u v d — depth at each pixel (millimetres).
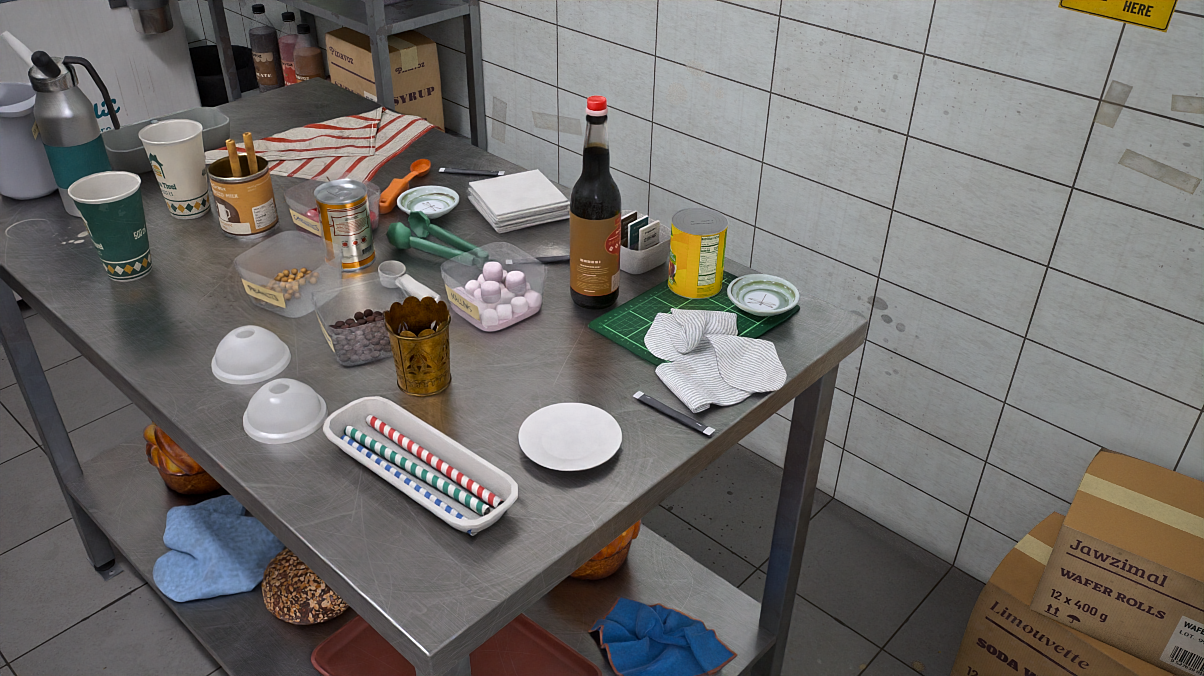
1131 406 1701
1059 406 1796
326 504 1025
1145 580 1494
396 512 1017
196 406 1154
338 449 1096
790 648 1948
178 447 1828
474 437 1115
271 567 1690
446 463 1059
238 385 1188
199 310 1321
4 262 1417
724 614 1689
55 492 2279
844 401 2151
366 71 2432
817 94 1878
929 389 1981
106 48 2727
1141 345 1645
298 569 1666
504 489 1020
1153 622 1519
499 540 987
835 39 1803
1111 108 1524
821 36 1821
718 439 1129
